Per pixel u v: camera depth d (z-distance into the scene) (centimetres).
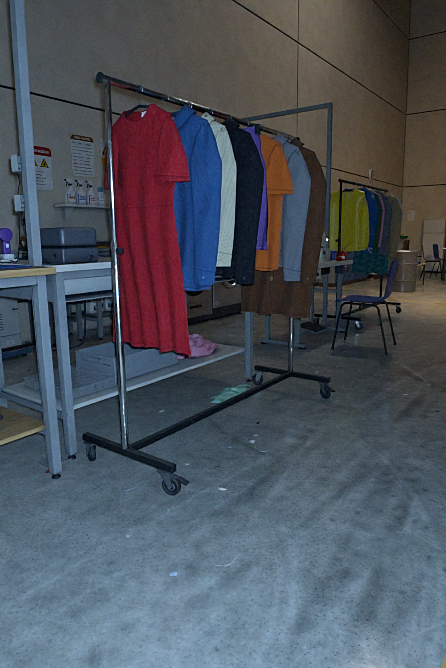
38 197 476.5
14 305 412.4
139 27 553.4
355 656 115.2
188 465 216.2
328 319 591.6
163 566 149.1
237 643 119.8
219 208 193.0
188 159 195.9
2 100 435.7
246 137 212.2
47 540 162.3
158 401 301.8
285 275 259.6
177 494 191.7
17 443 240.9
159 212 190.9
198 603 133.5
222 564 149.8
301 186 247.1
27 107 189.9
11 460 222.1
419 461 216.6
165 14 583.4
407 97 1338.9
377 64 1144.3
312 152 258.4
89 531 167.5
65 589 139.1
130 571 146.9
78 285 229.7
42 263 219.4
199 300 568.8
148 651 117.6
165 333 198.8
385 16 1155.6
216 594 136.9
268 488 195.5
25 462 220.1
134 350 312.7
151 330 204.0
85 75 503.2
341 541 160.3
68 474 208.7
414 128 1342.1
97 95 518.3
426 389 318.3
